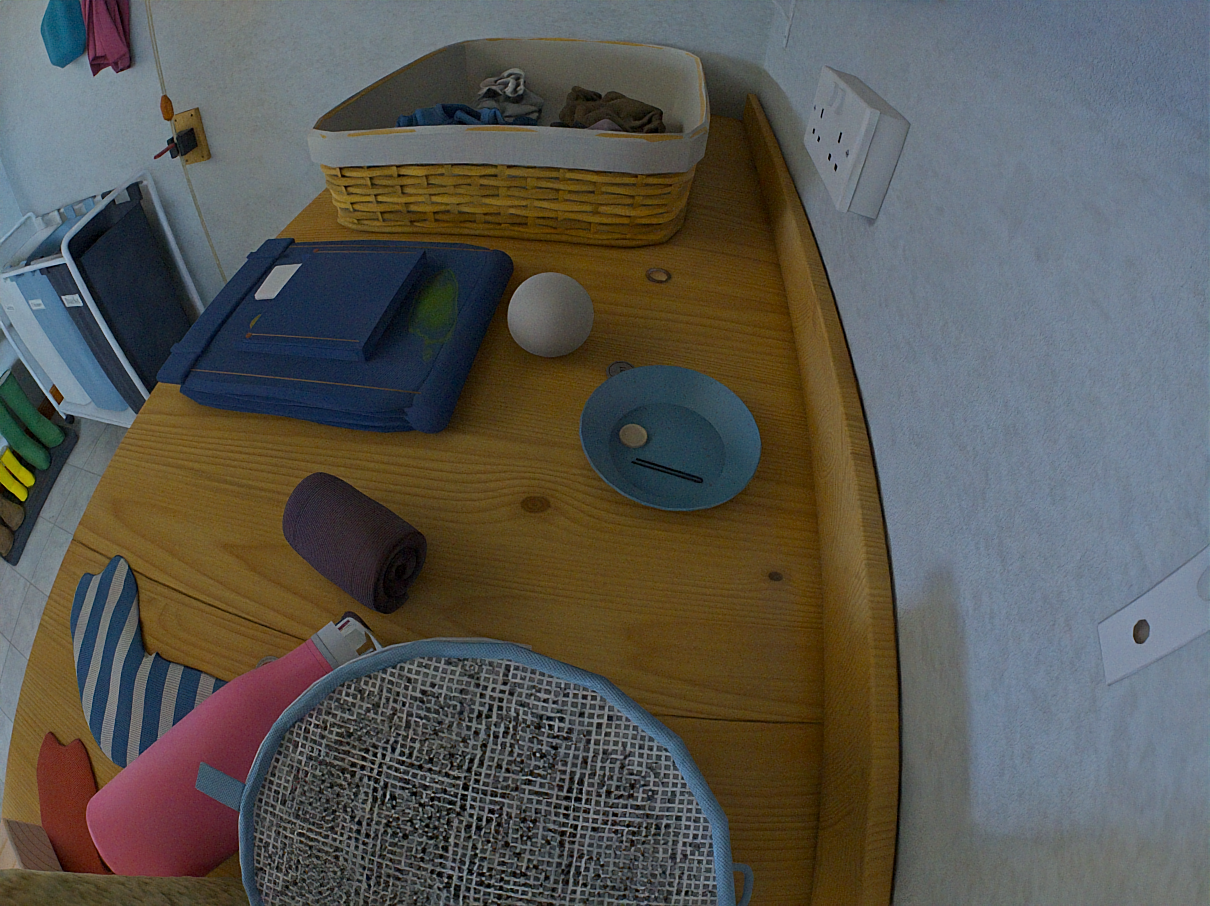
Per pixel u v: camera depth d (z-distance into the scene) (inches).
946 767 6.82
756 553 13.35
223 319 15.24
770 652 11.82
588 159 17.15
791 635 12.08
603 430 14.80
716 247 21.56
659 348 17.45
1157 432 3.84
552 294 14.81
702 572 12.96
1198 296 2.96
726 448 14.95
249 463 13.74
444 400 14.10
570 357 16.92
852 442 12.64
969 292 8.55
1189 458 3.26
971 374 8.49
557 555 12.98
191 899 4.15
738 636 12.03
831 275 16.93
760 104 30.09
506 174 18.31
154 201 38.37
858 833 7.61
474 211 19.82
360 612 11.63
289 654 9.01
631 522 13.65
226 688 7.91
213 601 11.16
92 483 49.86
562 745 6.31
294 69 31.07
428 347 14.85
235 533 12.39
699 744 10.49
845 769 9.03
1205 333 2.92
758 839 9.18
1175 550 3.34
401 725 6.30
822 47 17.20
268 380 13.82
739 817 9.50
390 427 14.52
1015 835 4.49
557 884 5.23
